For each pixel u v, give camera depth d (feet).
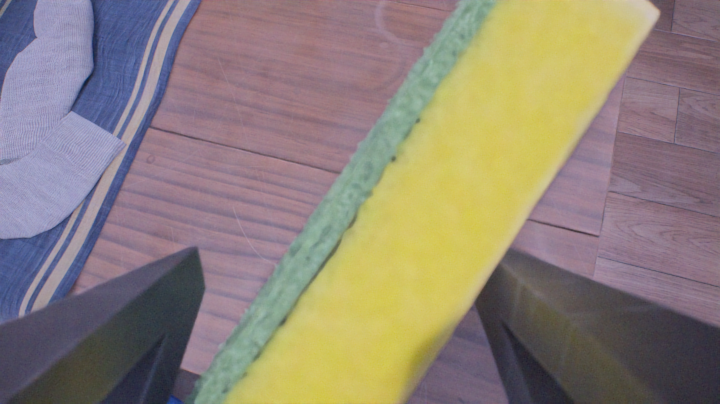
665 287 3.707
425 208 0.288
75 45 1.645
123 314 0.249
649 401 0.169
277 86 1.626
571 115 0.294
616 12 0.298
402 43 1.646
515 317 0.276
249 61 1.666
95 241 1.487
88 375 0.221
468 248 0.289
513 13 0.295
